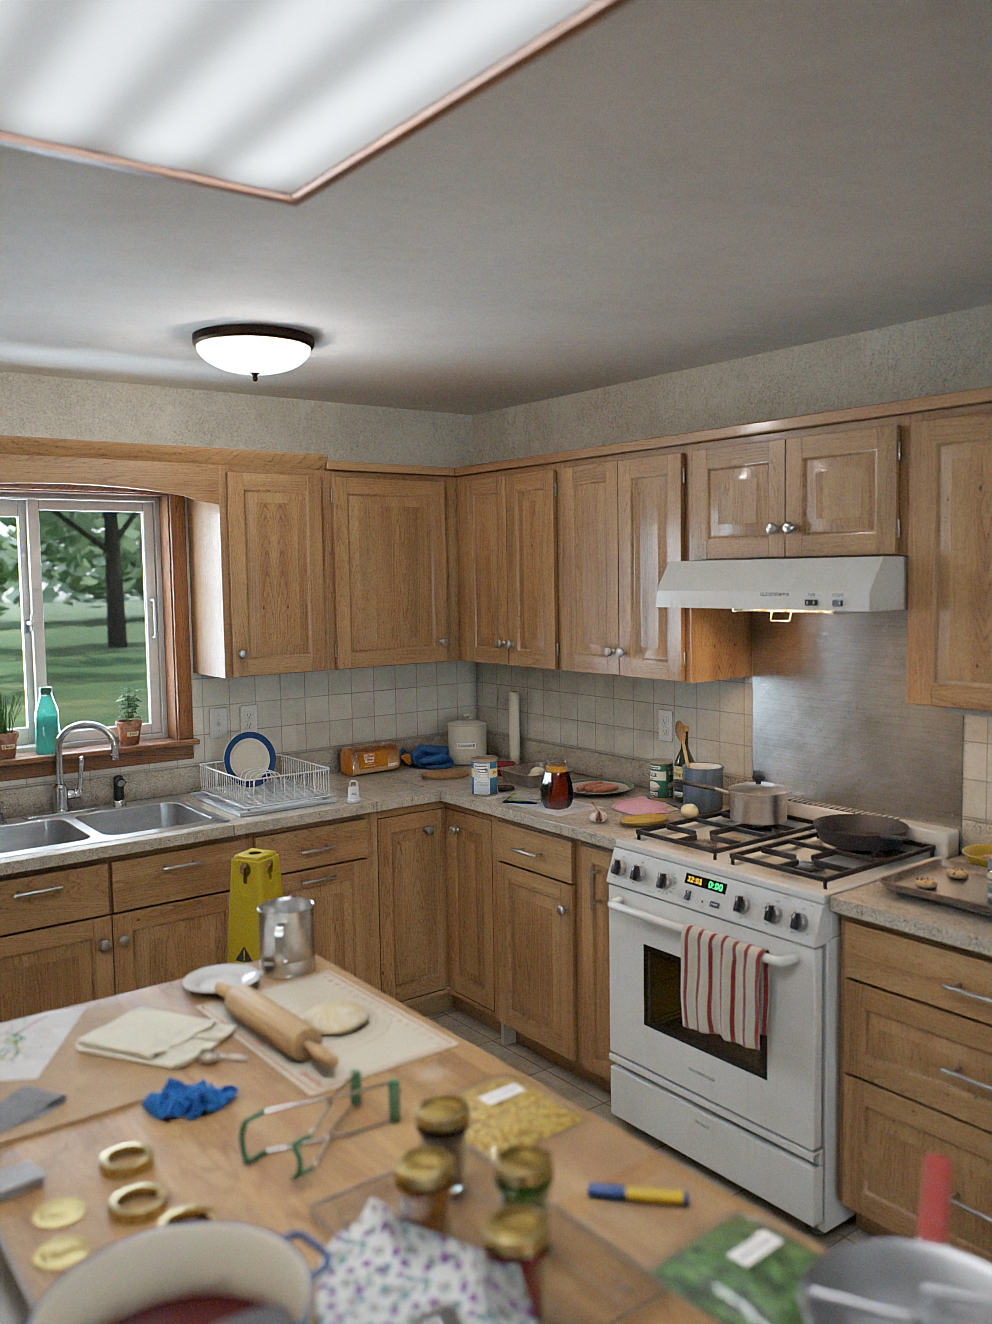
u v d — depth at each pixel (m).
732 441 3.283
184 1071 1.797
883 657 3.244
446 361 3.606
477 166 1.878
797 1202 2.775
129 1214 1.370
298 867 3.759
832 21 1.398
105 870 3.354
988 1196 2.439
